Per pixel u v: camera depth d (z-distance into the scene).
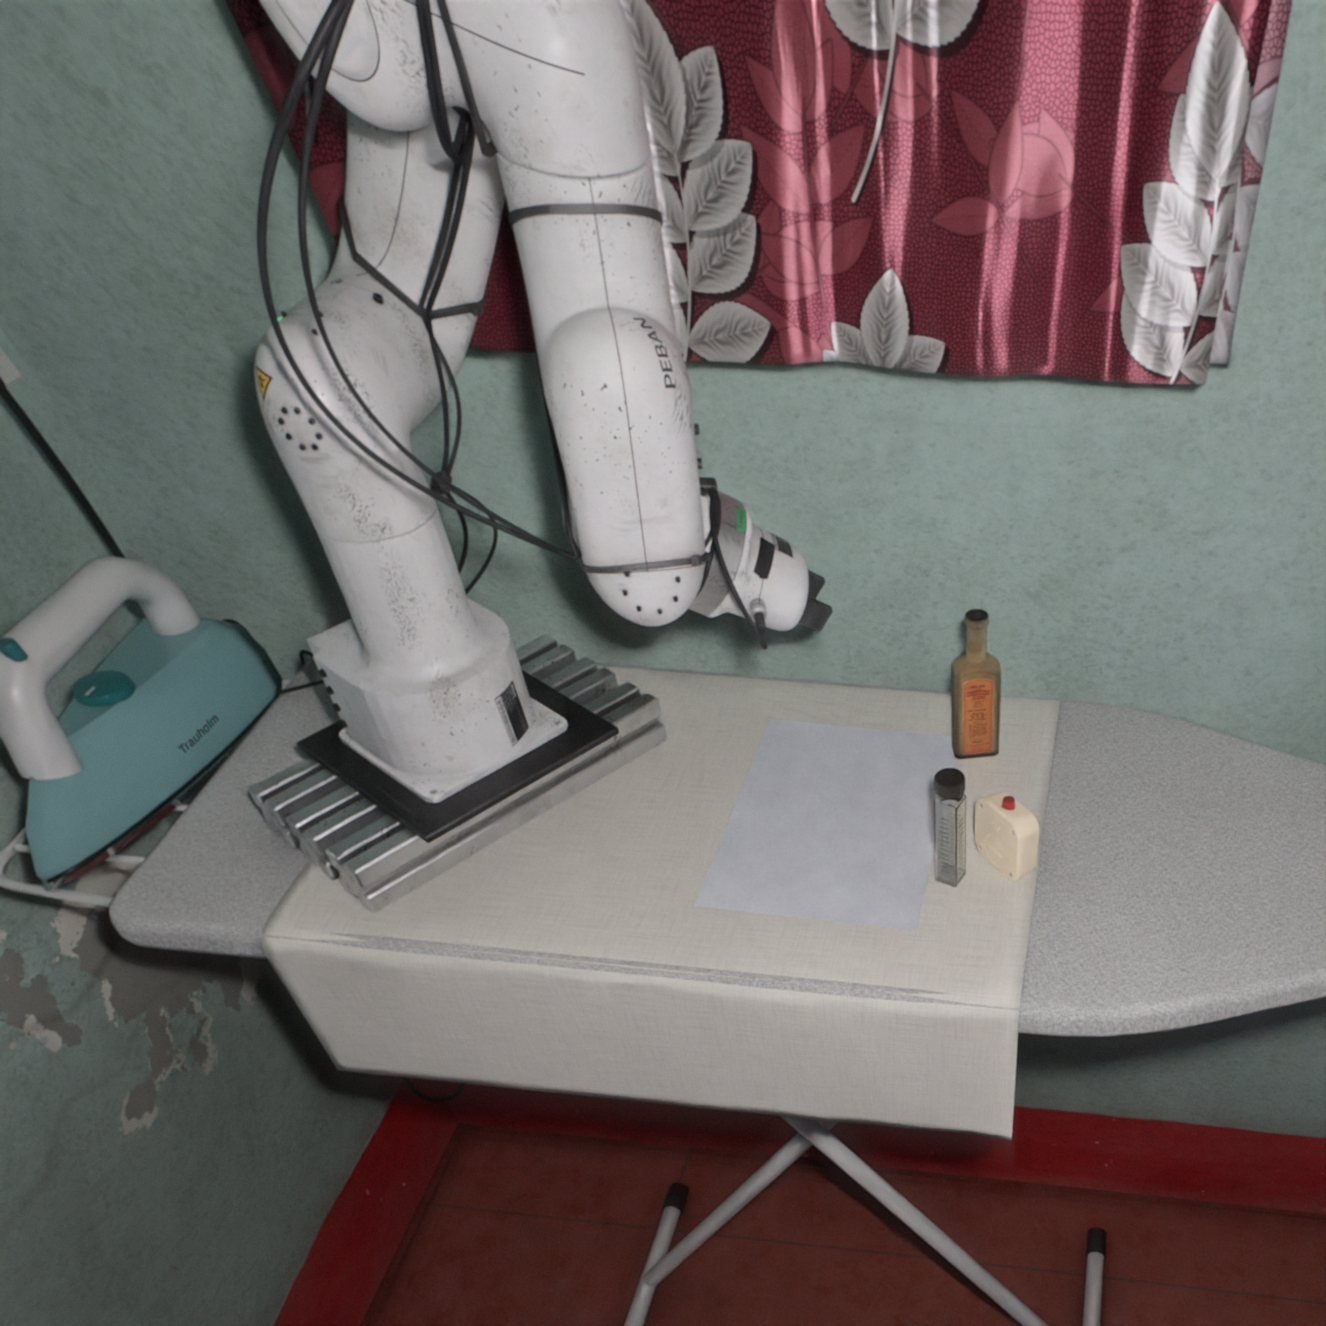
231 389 1.039
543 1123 1.849
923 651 1.148
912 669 1.164
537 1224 1.763
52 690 1.073
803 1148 1.369
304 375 0.717
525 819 0.950
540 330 0.677
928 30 0.721
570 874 0.919
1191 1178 1.754
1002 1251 1.738
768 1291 1.696
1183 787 0.991
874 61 0.730
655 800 0.975
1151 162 0.746
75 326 1.029
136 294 1.001
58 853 0.925
